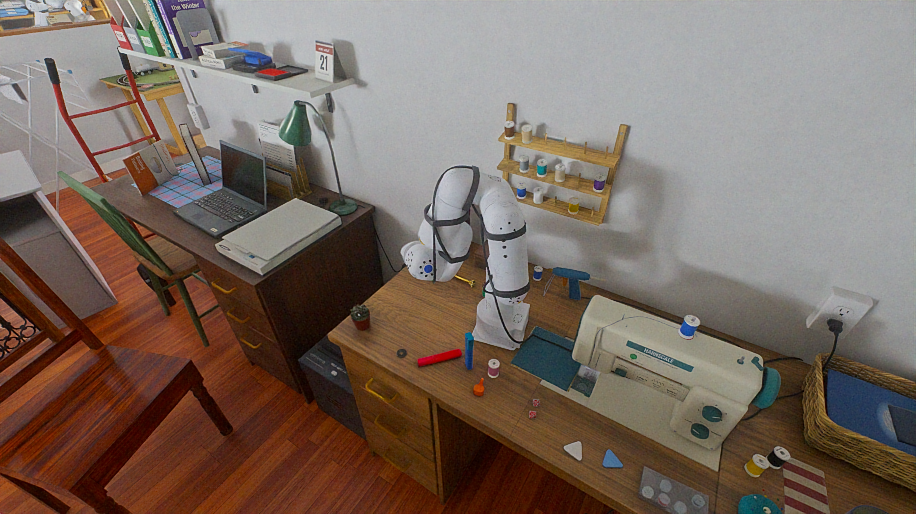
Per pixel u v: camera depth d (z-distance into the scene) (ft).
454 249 3.079
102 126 11.292
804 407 3.185
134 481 5.118
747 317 3.651
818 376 3.049
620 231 3.867
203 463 5.286
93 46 10.609
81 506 4.900
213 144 7.200
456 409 3.233
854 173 2.728
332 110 5.059
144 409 4.249
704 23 2.728
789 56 2.592
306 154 5.888
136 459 5.332
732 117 2.921
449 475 4.643
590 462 2.898
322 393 5.431
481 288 4.326
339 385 4.894
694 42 2.809
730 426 2.737
